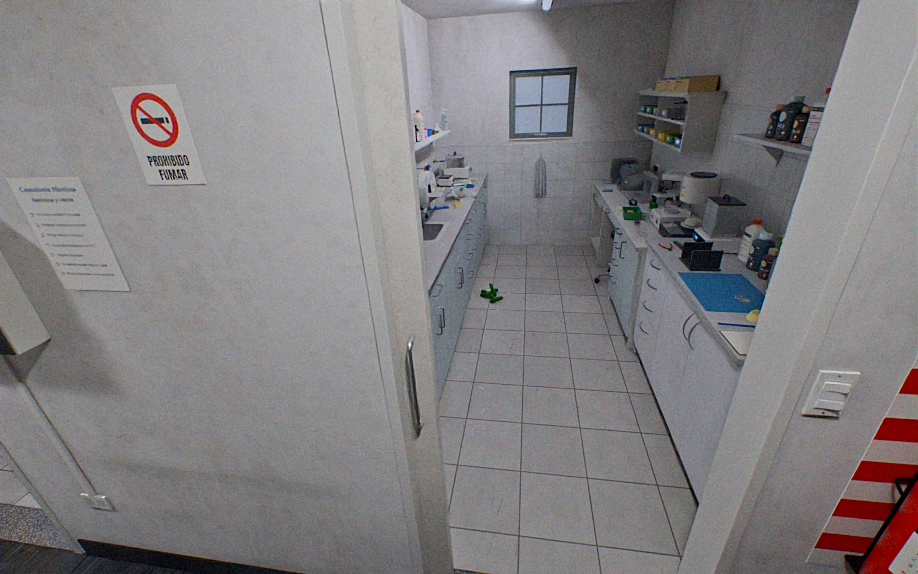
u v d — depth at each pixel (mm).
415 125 3351
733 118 2592
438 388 2353
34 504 1997
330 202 857
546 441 2206
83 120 864
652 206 3365
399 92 792
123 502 1530
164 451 1344
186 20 743
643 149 4299
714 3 2924
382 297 934
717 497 1160
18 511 1967
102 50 792
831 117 759
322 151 811
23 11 783
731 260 2161
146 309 1076
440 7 3561
